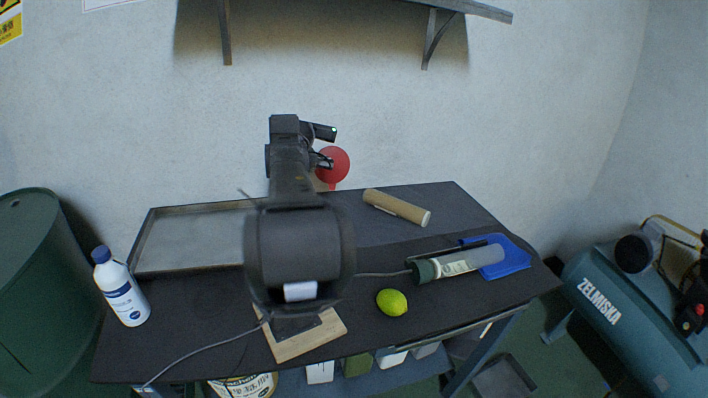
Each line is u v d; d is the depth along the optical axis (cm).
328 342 52.7
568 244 180.7
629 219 134.5
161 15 57.6
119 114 66.6
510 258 76.1
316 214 22.0
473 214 95.3
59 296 47.5
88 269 65.3
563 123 119.3
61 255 50.9
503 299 64.0
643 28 101.4
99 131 66.6
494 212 137.8
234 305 57.7
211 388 95.4
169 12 58.0
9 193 56.1
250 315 56.1
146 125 71.1
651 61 104.7
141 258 64.6
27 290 37.7
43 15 42.6
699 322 60.4
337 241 20.8
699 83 78.1
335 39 74.9
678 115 96.1
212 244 72.5
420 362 113.9
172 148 77.2
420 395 116.9
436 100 94.5
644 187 123.5
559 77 103.9
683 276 85.0
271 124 49.0
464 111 100.1
